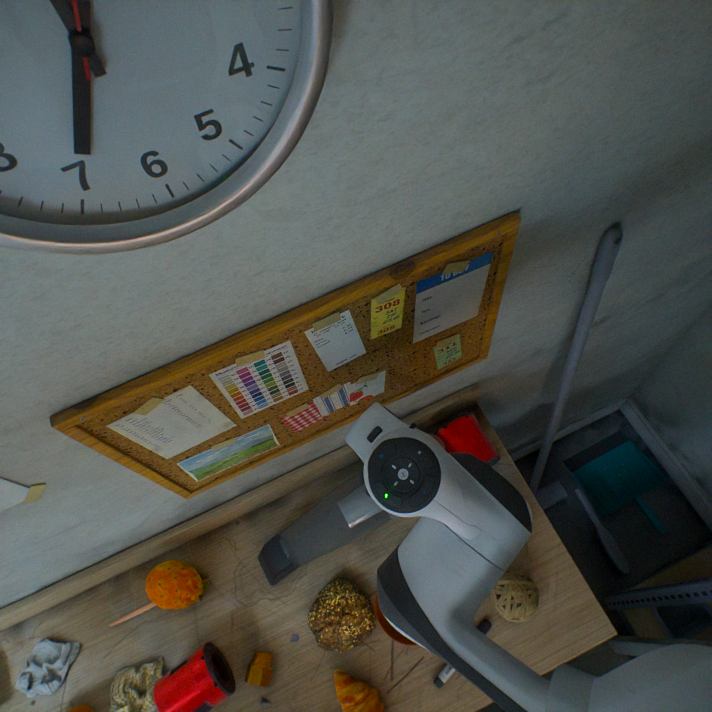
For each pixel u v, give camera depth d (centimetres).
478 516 49.8
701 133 65.2
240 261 49.3
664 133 61.7
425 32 38.2
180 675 86.2
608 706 40.0
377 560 98.8
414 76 40.8
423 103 43.3
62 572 94.2
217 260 47.9
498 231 60.9
